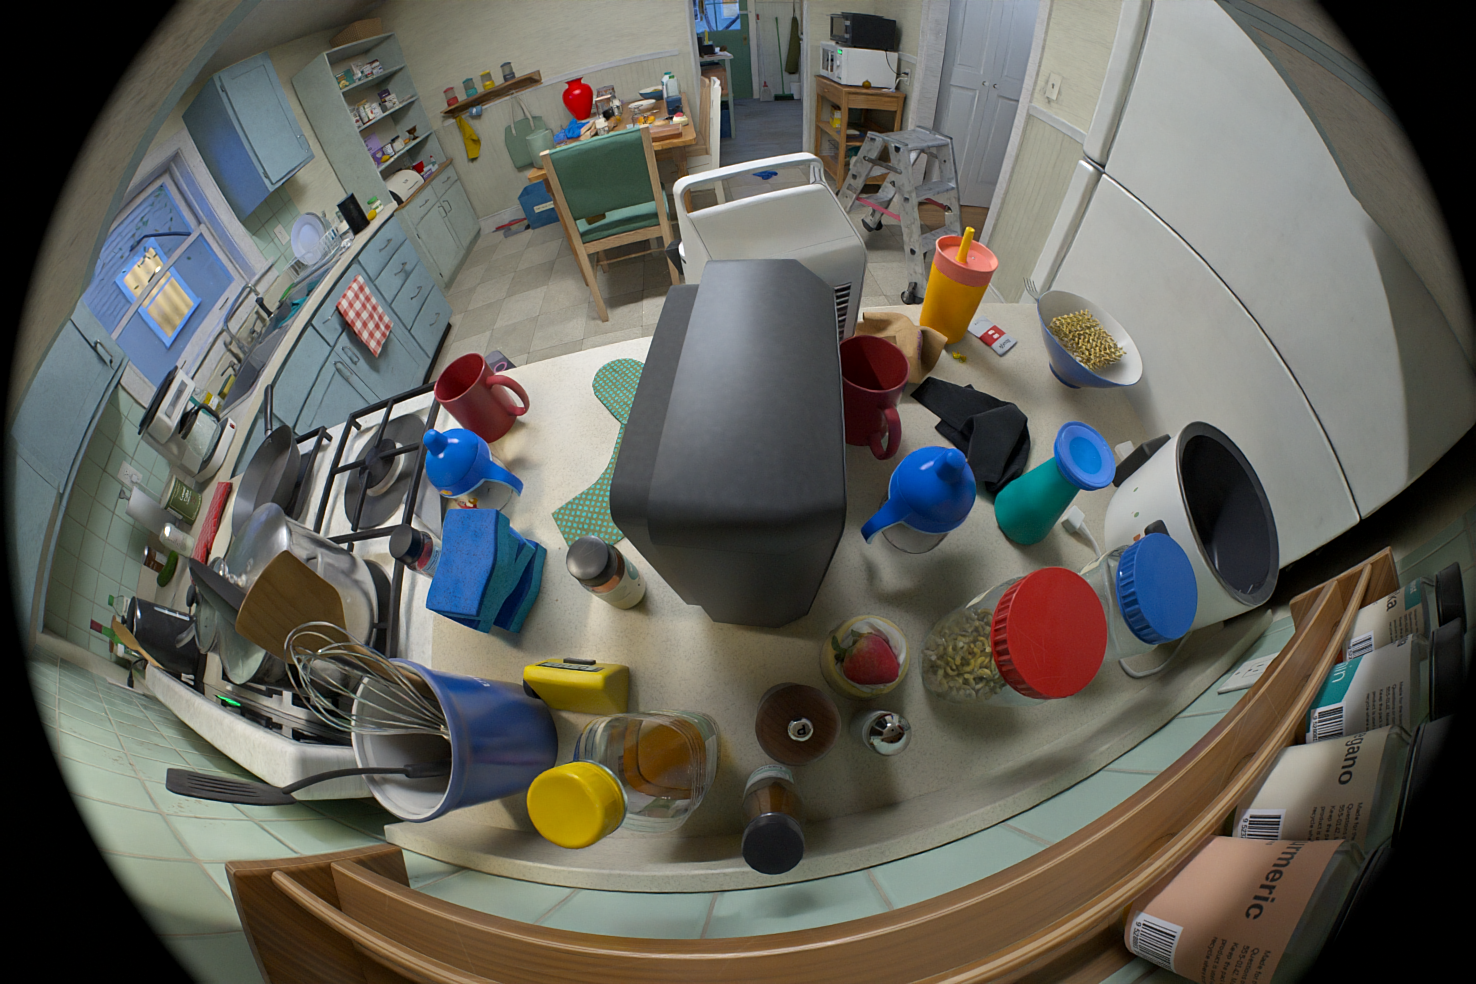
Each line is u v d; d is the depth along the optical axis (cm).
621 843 27.5
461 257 240.2
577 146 116.9
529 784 28.5
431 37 117.6
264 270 91.3
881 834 23.2
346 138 109.5
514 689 32.8
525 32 144.0
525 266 234.4
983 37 131.5
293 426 91.5
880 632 33.1
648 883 20.8
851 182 168.8
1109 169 38.2
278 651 11.8
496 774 23.3
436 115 172.3
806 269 24.7
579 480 47.3
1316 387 15.8
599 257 208.1
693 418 19.1
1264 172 12.7
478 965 5.3
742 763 32.6
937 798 27.4
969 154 210.1
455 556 31.9
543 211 251.0
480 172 227.4
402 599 43.5
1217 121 15.3
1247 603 19.3
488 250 256.5
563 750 33.2
